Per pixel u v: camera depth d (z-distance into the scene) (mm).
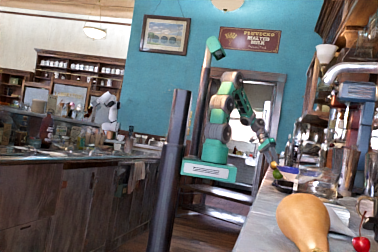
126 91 5912
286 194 1103
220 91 1996
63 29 8848
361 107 1637
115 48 8520
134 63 5911
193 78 5674
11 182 1829
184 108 1904
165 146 1889
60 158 2186
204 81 2134
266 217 649
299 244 419
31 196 1994
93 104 4485
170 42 5773
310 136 3566
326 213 466
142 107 5834
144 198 3788
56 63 8640
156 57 5833
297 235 429
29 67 8991
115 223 3149
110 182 2927
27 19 9079
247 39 5519
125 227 3384
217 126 1941
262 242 464
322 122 3135
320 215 452
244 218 4730
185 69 5712
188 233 4172
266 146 2138
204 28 5684
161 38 5808
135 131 5835
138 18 5942
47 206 2149
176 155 1882
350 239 562
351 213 901
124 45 8474
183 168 1886
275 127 5330
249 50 5501
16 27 9133
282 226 473
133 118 5857
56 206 2238
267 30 5460
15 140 2674
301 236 420
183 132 1908
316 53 2727
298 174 1506
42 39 8958
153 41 5839
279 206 487
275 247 449
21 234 1965
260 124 2184
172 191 1879
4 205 1808
